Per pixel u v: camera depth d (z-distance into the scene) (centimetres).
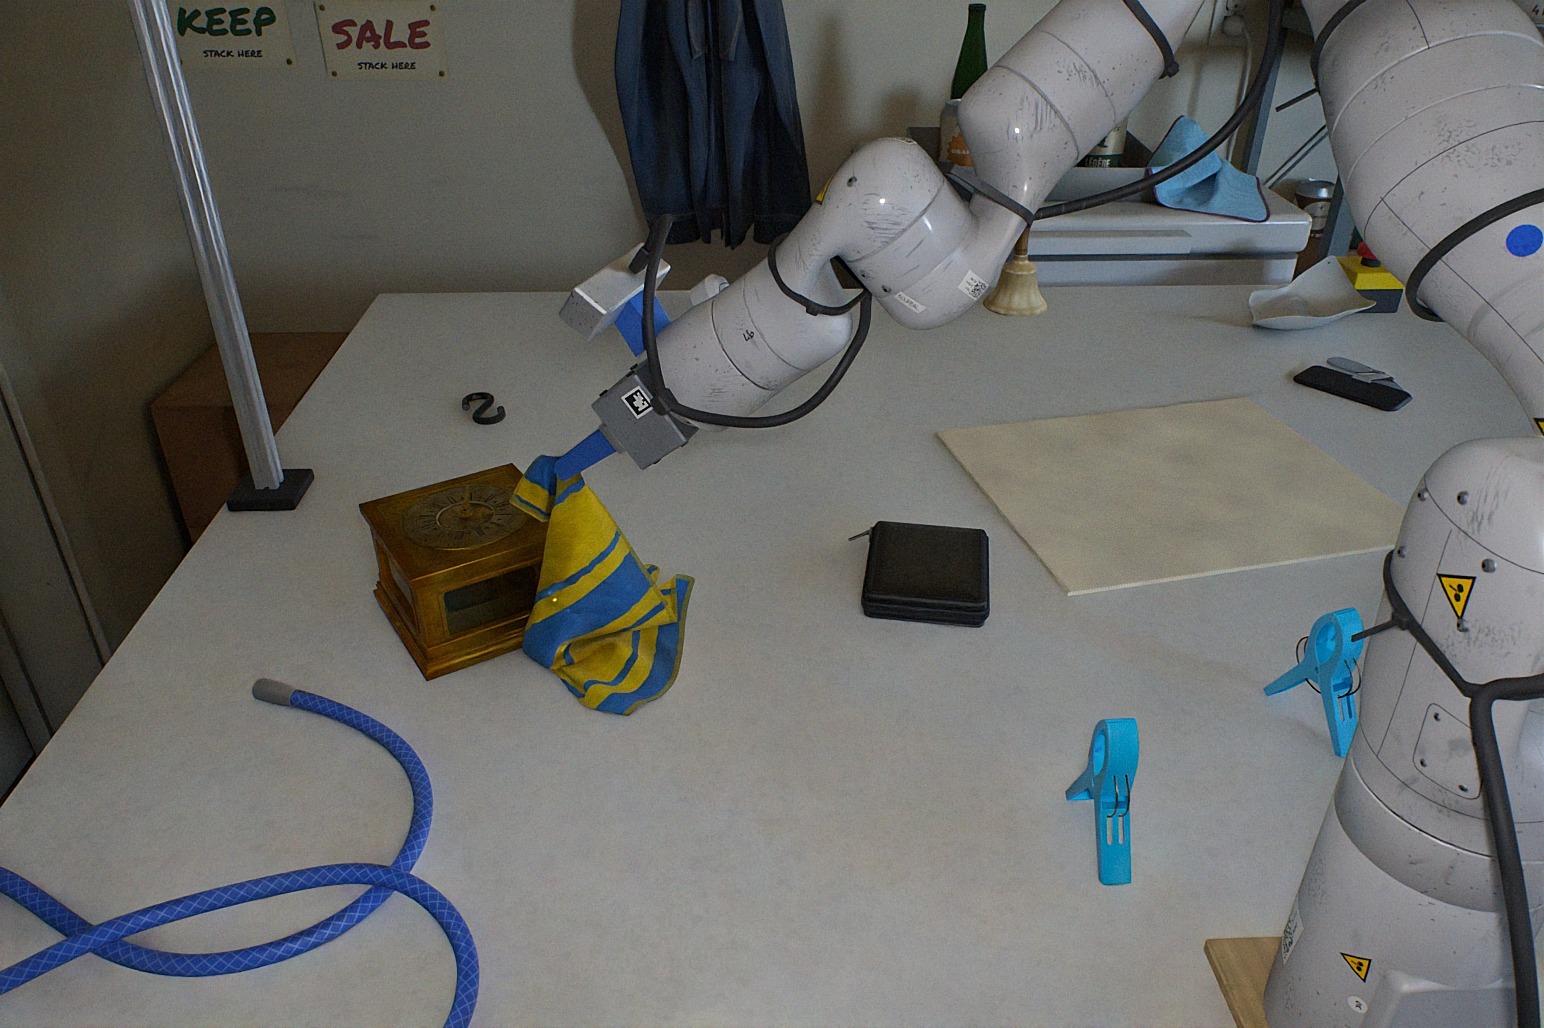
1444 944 47.7
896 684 82.2
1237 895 66.0
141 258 193.3
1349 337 140.3
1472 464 41.4
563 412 120.7
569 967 61.5
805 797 72.5
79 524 170.6
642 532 100.0
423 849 68.6
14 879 64.0
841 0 196.4
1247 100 61.0
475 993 59.1
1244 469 109.9
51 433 163.9
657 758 75.5
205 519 202.1
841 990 60.4
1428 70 48.8
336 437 115.3
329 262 216.1
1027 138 58.7
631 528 100.5
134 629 87.3
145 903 65.0
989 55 202.1
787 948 62.6
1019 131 58.6
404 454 112.3
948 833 70.0
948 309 61.3
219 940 62.9
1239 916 64.7
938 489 106.9
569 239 215.8
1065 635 87.4
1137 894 66.0
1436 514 42.9
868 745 76.7
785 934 63.4
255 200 209.5
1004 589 92.7
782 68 189.4
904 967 61.6
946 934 63.5
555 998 59.9
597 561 81.5
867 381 128.0
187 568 94.6
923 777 74.1
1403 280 51.6
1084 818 71.1
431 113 203.0
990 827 70.4
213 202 91.8
